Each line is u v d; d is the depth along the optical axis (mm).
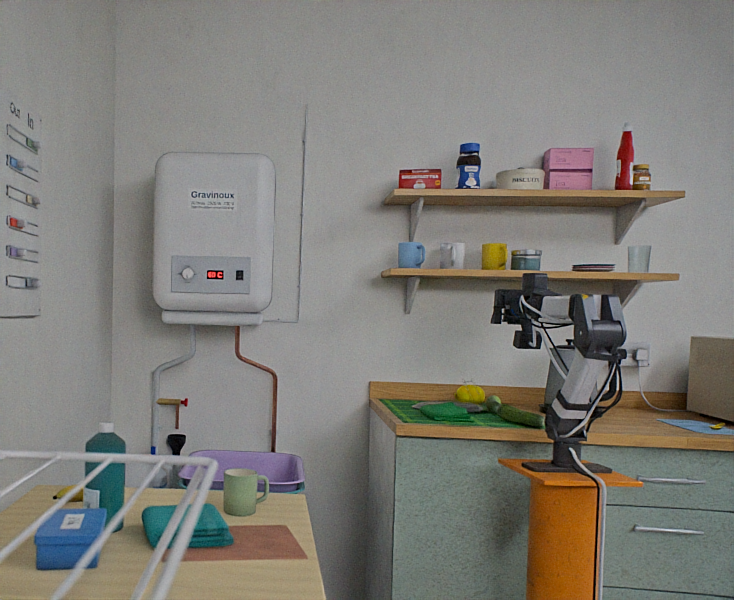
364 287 2606
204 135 2620
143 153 2638
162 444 2688
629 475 2008
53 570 1284
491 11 2530
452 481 2042
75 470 2260
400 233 2588
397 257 2593
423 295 2593
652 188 2522
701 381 2359
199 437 2676
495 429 1997
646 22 2498
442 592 2060
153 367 2676
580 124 2528
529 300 1924
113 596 1176
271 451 2615
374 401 2504
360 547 2655
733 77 2489
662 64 2501
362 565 2657
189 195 2309
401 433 2015
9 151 1605
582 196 2326
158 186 2331
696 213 2516
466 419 2085
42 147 1871
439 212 2575
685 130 2506
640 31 2500
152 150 2636
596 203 2460
